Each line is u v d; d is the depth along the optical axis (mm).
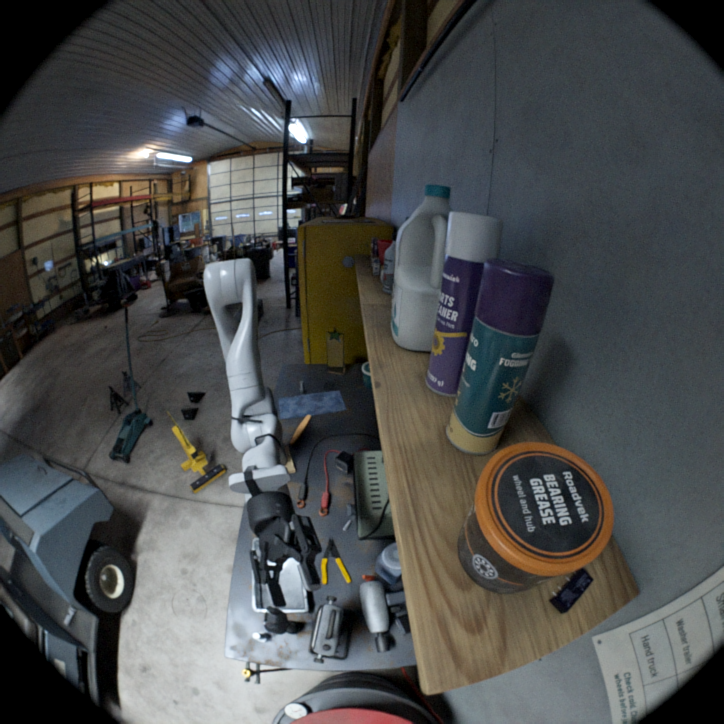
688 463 115
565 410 291
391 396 376
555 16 101
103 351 3145
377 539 734
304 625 479
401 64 1029
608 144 163
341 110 4856
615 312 212
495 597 152
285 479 369
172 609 831
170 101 3178
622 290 200
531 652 101
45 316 3608
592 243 231
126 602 686
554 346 316
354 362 1773
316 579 262
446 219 416
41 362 2600
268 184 9916
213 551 1272
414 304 438
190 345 3463
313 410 1240
